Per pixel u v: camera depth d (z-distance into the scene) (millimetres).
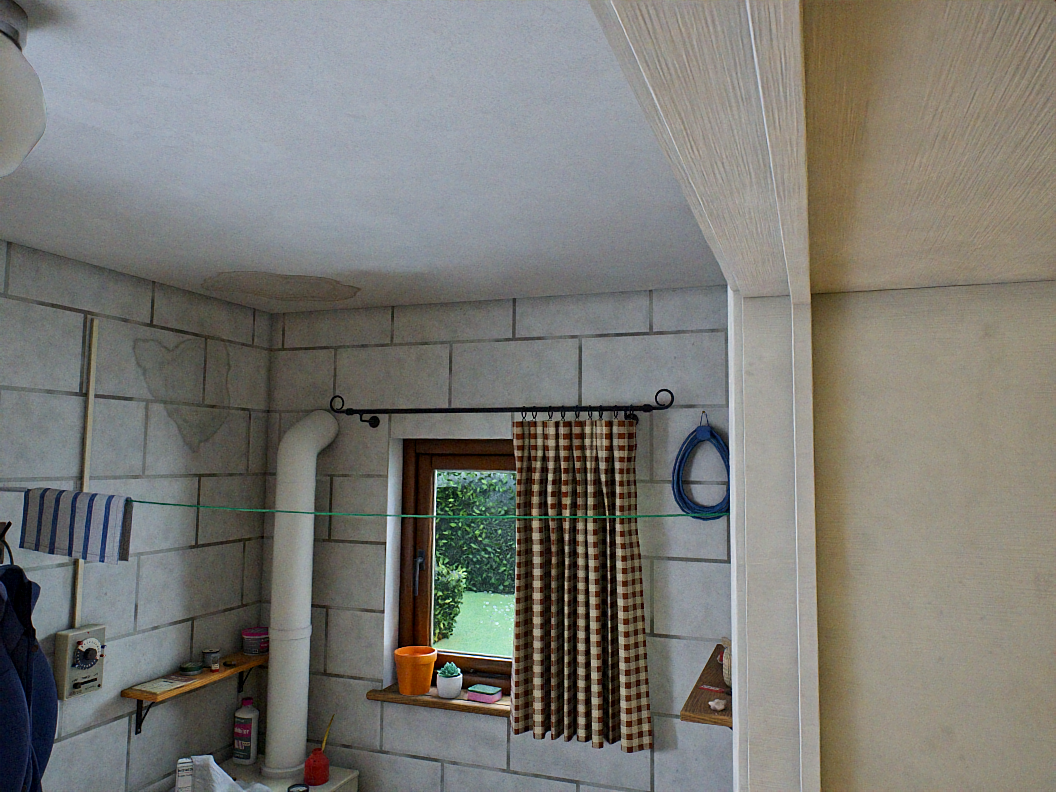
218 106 1171
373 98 1140
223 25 950
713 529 2277
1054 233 551
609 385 2420
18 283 1953
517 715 2315
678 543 2307
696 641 2266
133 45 999
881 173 440
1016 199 481
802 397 742
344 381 2742
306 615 2539
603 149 1319
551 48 995
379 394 2691
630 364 2403
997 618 683
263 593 2779
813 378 751
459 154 1347
